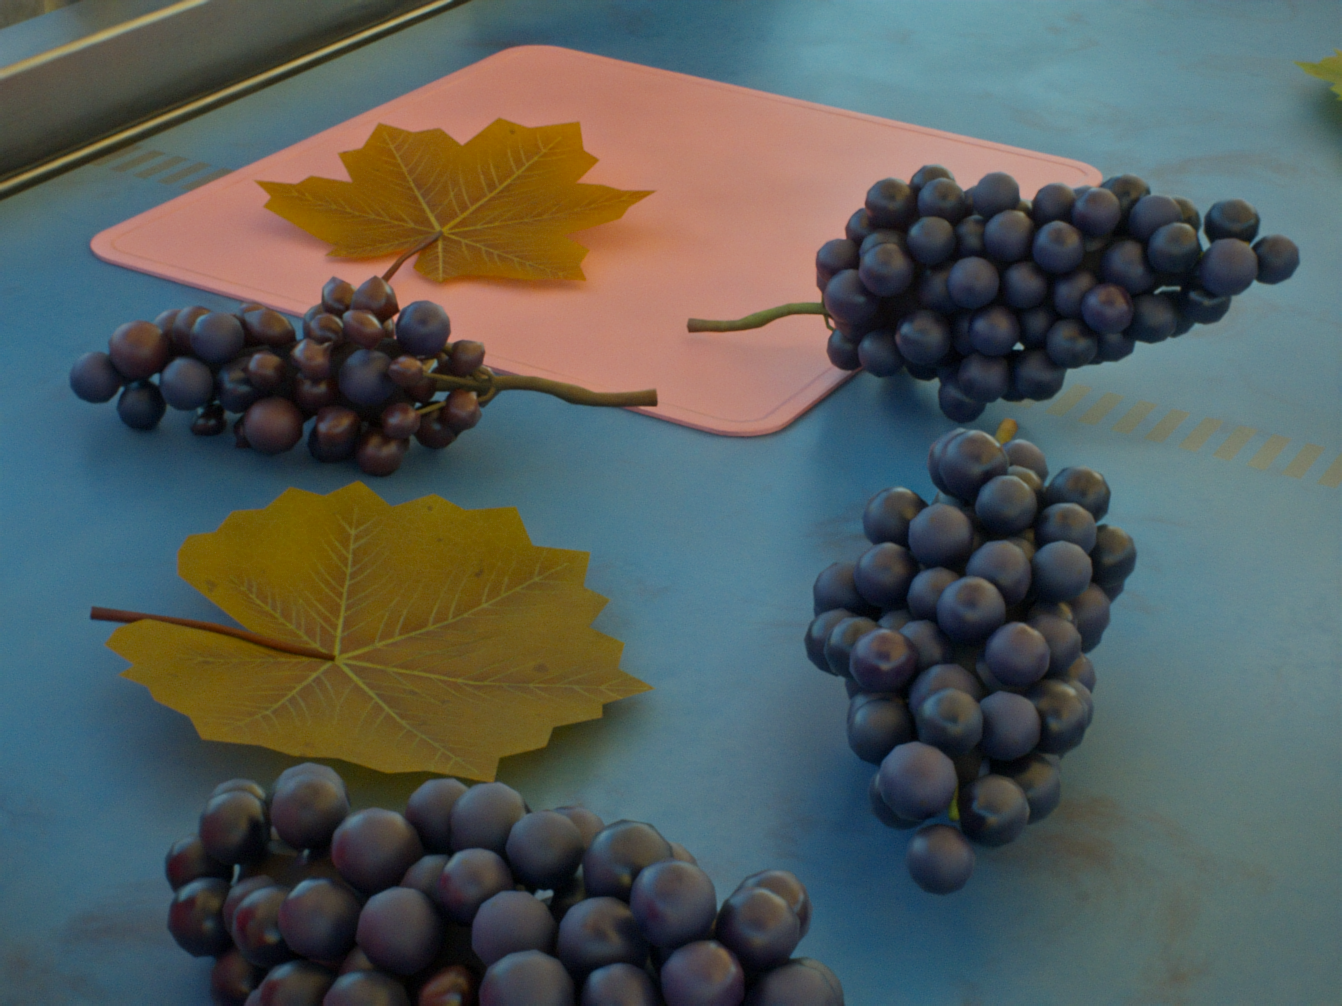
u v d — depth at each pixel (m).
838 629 0.518
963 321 0.679
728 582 0.611
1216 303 0.662
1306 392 0.719
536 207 0.795
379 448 0.646
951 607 0.507
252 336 0.662
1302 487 0.667
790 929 0.400
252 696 0.545
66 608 0.588
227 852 0.458
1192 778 0.546
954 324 0.681
